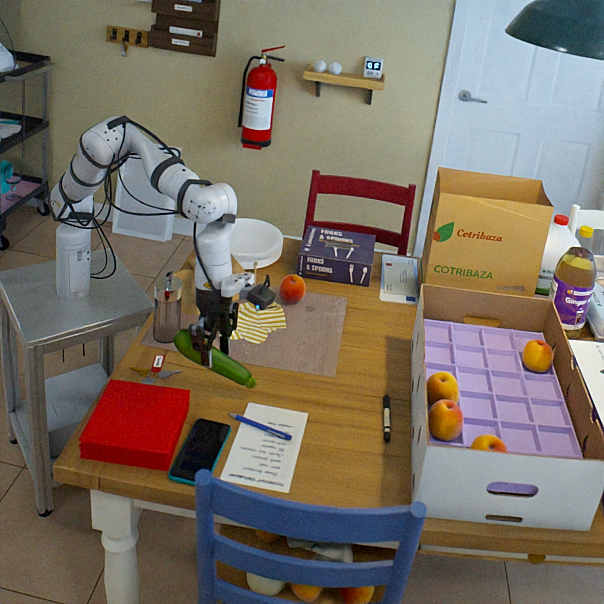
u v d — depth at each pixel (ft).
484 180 5.725
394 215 10.458
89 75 10.112
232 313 4.176
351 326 5.026
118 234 10.202
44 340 4.786
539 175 10.722
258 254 5.559
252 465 3.512
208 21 9.860
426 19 9.825
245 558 2.890
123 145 4.346
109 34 9.910
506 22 10.226
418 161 10.268
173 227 10.544
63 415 5.429
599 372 4.231
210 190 3.935
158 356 4.287
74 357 7.235
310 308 5.175
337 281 5.626
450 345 4.565
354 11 9.824
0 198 8.892
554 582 5.249
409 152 10.242
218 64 10.029
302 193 10.417
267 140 9.792
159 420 3.564
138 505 3.486
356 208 10.448
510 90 10.439
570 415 3.973
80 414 5.486
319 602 3.574
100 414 3.516
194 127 10.239
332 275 5.614
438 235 5.228
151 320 4.677
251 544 3.912
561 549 3.267
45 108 9.986
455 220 5.196
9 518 4.996
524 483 3.267
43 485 5.050
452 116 10.531
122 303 5.425
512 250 5.247
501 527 3.314
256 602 3.026
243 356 4.456
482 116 10.522
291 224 10.530
